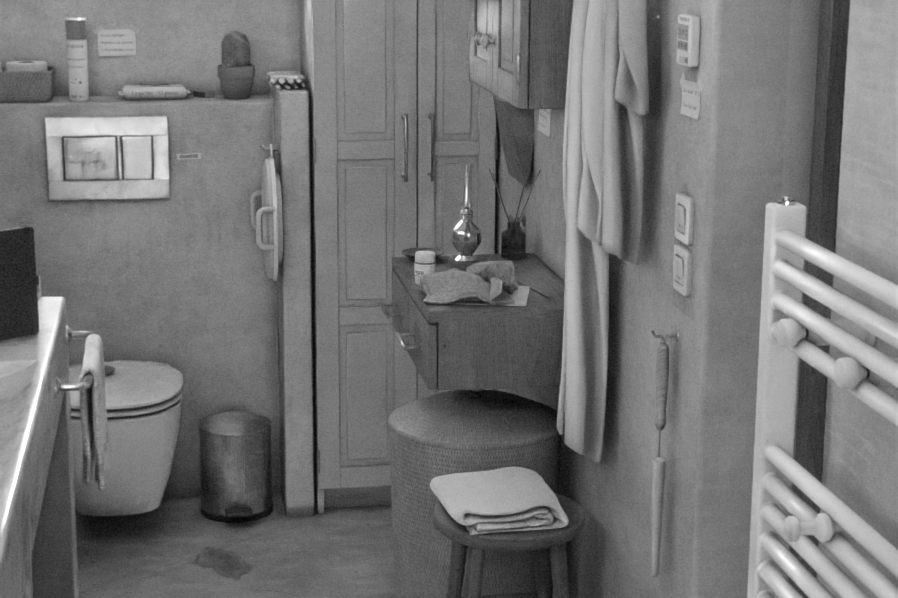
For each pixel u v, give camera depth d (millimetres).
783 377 1936
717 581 3028
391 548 4565
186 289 4821
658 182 3148
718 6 2797
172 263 4798
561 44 3533
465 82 4593
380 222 4641
